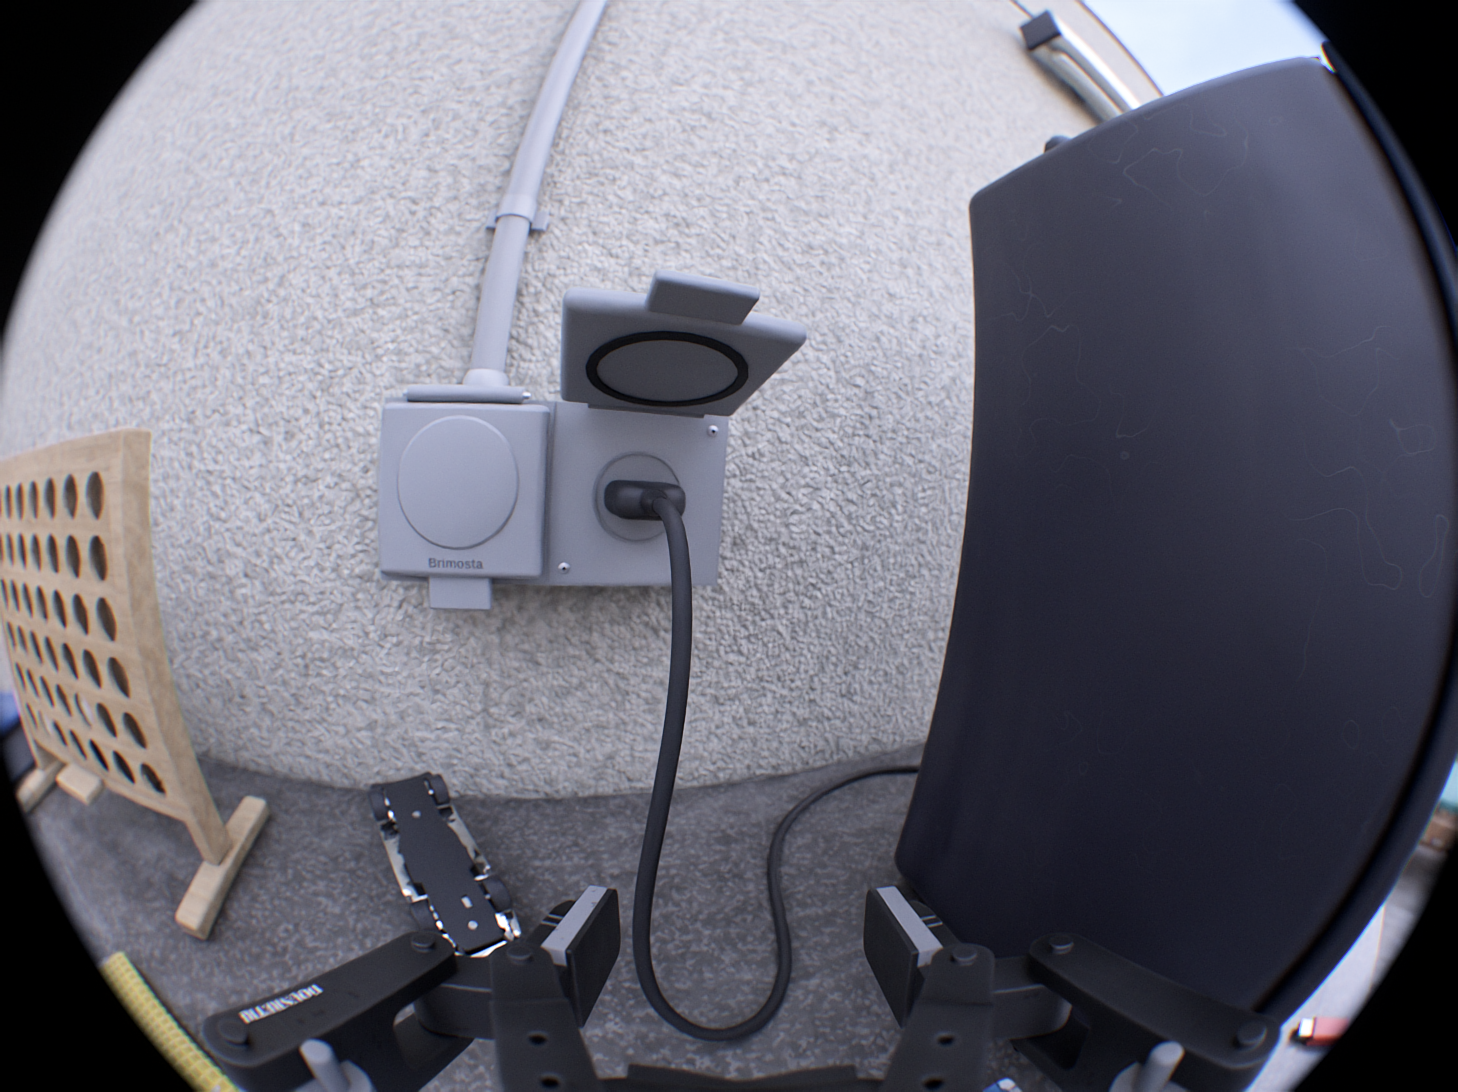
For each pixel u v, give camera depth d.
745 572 0.303
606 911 0.088
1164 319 0.092
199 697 0.166
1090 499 0.127
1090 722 0.120
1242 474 0.074
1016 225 0.144
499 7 0.159
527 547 0.197
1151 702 0.099
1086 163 0.102
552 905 0.180
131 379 0.108
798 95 0.260
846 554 0.329
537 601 0.259
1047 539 0.145
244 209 0.130
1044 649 0.144
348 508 0.209
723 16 0.223
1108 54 0.459
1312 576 0.053
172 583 0.152
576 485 0.212
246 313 0.155
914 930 0.073
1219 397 0.079
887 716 0.370
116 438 0.060
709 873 0.221
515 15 0.168
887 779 0.323
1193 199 0.068
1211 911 0.056
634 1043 0.110
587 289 0.122
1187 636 0.090
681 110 0.235
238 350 0.158
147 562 0.087
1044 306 0.139
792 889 0.212
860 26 0.262
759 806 0.288
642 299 0.128
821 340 0.298
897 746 0.381
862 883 0.216
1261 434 0.067
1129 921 0.081
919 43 0.287
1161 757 0.092
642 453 0.219
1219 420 0.080
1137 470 0.109
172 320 0.121
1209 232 0.067
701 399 0.194
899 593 0.352
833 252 0.292
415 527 0.176
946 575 0.369
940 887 0.173
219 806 0.134
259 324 0.162
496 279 0.204
